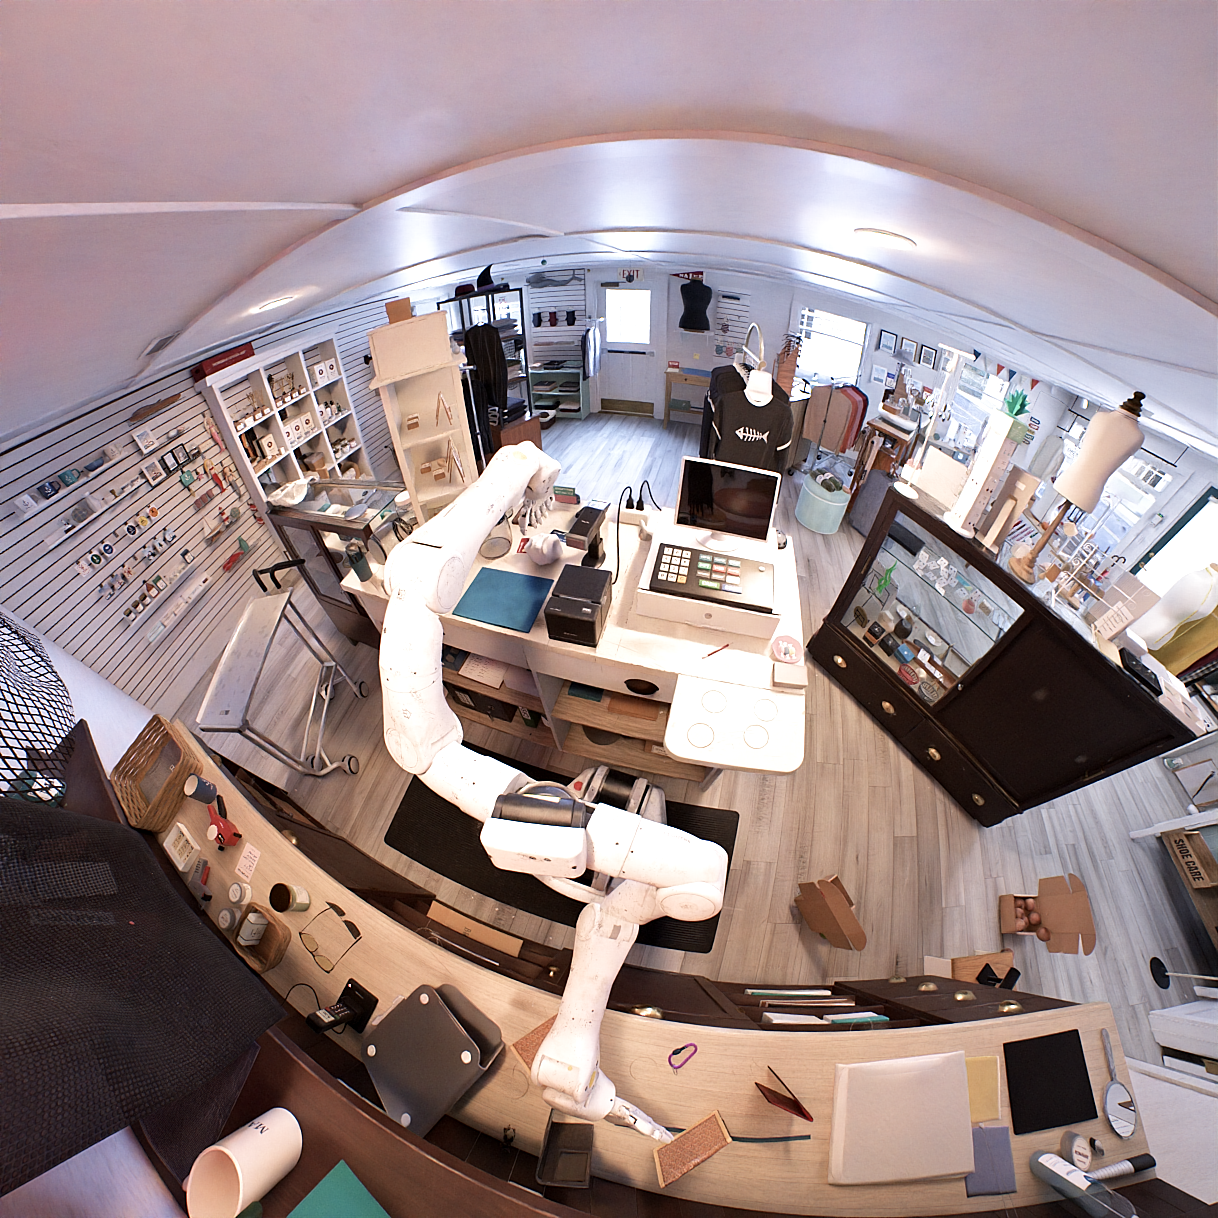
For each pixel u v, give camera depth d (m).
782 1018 0.576
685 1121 0.286
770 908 1.220
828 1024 0.488
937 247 0.494
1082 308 0.365
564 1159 0.203
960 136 0.141
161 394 1.253
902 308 2.238
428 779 0.480
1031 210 0.186
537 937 1.166
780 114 0.215
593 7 0.095
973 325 1.429
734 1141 0.244
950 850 1.202
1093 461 0.565
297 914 0.542
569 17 0.103
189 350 1.080
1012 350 1.641
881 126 0.179
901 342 3.147
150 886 0.182
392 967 0.509
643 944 1.150
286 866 0.631
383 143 0.240
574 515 1.488
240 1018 0.135
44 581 0.746
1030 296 0.483
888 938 0.972
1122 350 0.426
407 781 1.683
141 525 1.315
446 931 0.849
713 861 0.408
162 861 0.478
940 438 3.611
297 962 0.449
